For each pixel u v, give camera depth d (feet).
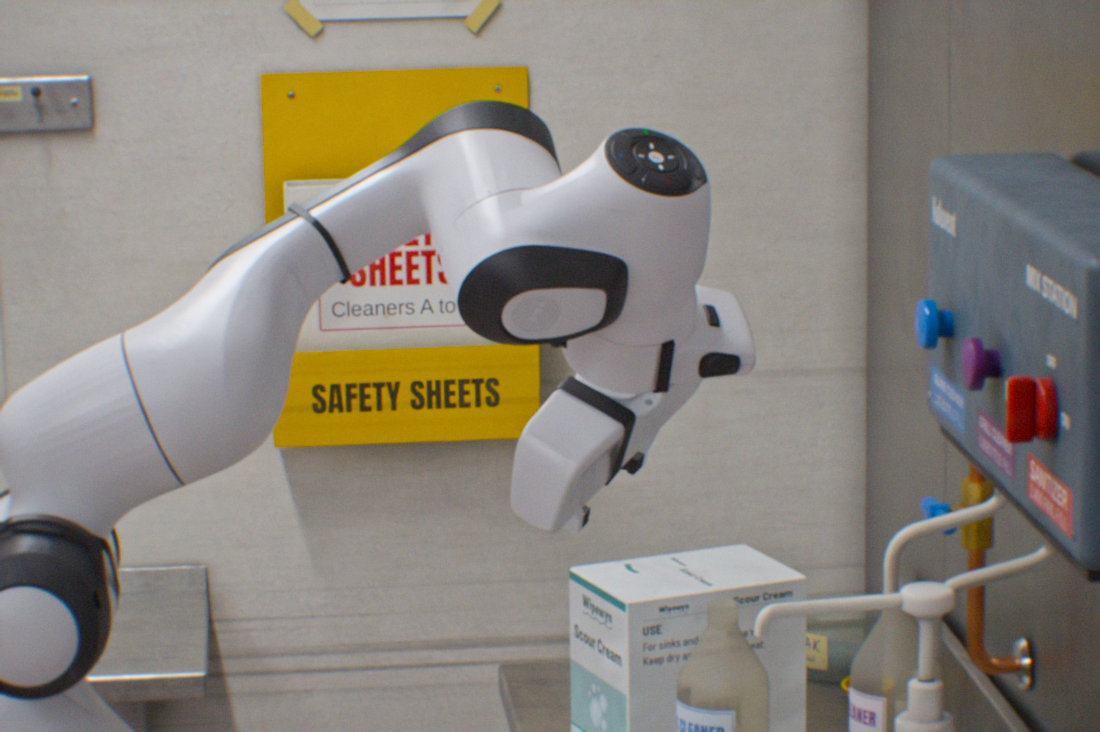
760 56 11.765
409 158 6.790
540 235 6.503
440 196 6.682
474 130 6.723
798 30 11.759
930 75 10.740
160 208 11.647
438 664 12.148
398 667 12.134
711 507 12.129
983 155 8.937
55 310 11.687
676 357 6.826
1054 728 9.365
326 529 11.983
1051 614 9.360
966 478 9.550
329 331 11.574
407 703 12.169
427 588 12.077
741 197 11.875
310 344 11.578
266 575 11.997
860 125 11.864
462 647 12.144
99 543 6.538
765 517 12.161
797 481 12.143
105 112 11.547
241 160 11.640
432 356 11.574
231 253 6.777
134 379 6.526
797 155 11.863
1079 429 7.419
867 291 11.994
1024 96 9.448
